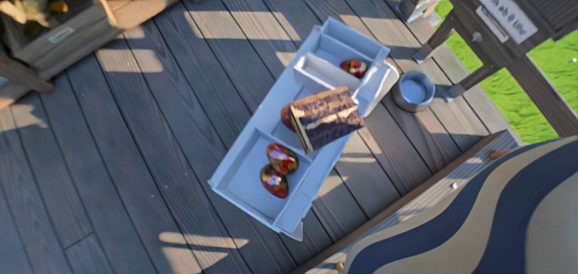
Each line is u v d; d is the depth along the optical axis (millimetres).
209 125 1043
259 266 938
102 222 970
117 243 955
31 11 1065
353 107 538
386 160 1009
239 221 970
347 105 536
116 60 1107
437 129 1032
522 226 279
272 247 951
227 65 1094
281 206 586
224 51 1107
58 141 1037
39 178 1007
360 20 1134
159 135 1038
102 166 1014
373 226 851
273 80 1078
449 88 1066
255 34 1121
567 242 214
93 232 966
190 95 1069
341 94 536
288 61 1094
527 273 250
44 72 1014
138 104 1065
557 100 797
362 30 1121
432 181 910
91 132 1046
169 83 1081
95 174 1008
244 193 592
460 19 797
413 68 1085
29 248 950
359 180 996
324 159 609
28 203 986
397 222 849
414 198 865
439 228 590
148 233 963
